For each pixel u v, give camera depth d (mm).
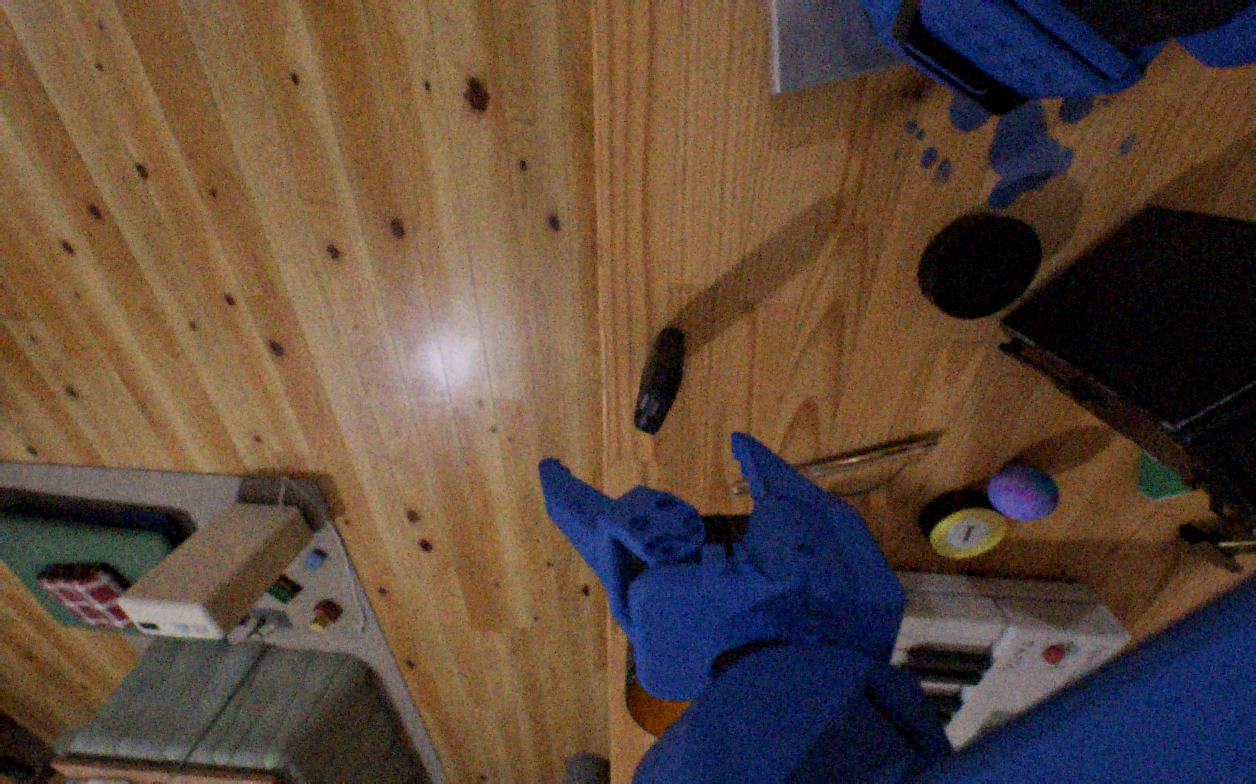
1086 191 229
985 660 348
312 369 1152
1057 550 353
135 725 1601
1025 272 233
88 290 1078
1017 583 360
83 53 837
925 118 218
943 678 357
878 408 299
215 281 1047
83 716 2249
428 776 2357
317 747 1652
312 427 1247
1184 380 171
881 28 165
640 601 108
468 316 1054
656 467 335
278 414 1231
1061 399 288
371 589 1596
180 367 1173
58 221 998
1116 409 203
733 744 77
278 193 941
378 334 1091
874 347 278
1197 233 197
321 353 1127
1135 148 219
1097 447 304
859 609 107
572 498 156
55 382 1221
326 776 1718
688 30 206
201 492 1394
